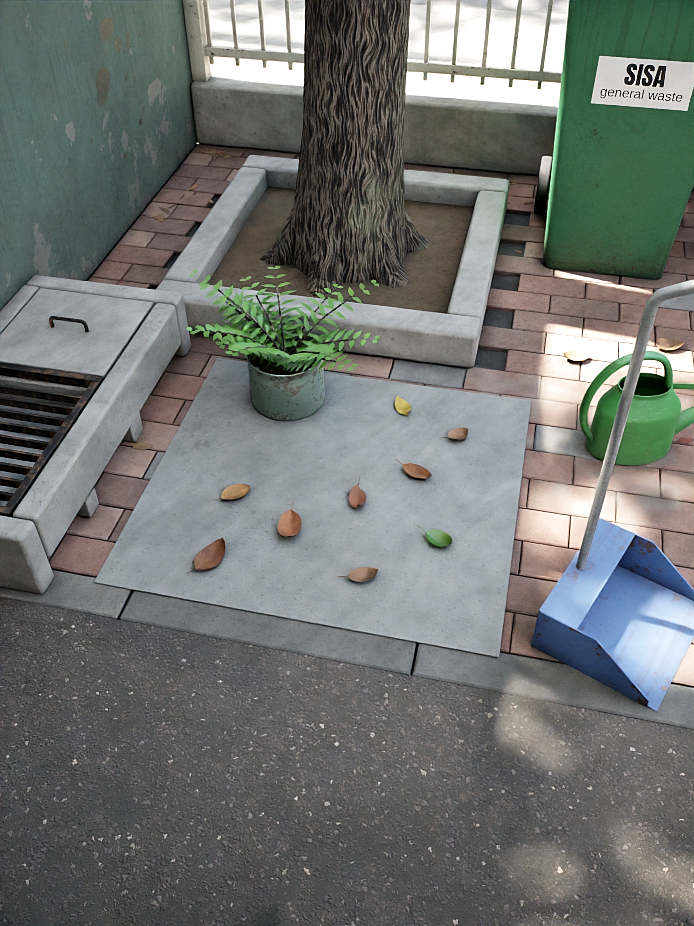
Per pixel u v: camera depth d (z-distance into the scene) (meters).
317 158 2.548
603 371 2.089
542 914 1.461
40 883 1.504
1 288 2.403
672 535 2.055
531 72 3.159
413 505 2.125
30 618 1.901
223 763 1.657
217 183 3.342
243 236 2.957
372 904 1.474
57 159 2.581
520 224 3.130
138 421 2.297
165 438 2.313
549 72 3.147
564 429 2.325
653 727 1.703
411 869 1.515
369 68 2.347
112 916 1.464
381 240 2.690
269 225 3.009
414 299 2.678
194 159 3.492
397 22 2.308
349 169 2.530
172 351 2.452
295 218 2.740
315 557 2.011
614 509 2.117
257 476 2.201
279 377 2.246
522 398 2.416
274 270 2.803
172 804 1.601
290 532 2.063
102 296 2.457
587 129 2.532
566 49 2.398
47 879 1.508
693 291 1.326
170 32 3.193
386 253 2.704
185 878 1.507
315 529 2.072
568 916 1.458
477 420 2.346
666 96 2.418
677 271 2.872
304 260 2.764
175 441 2.297
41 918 1.463
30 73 2.385
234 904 1.476
